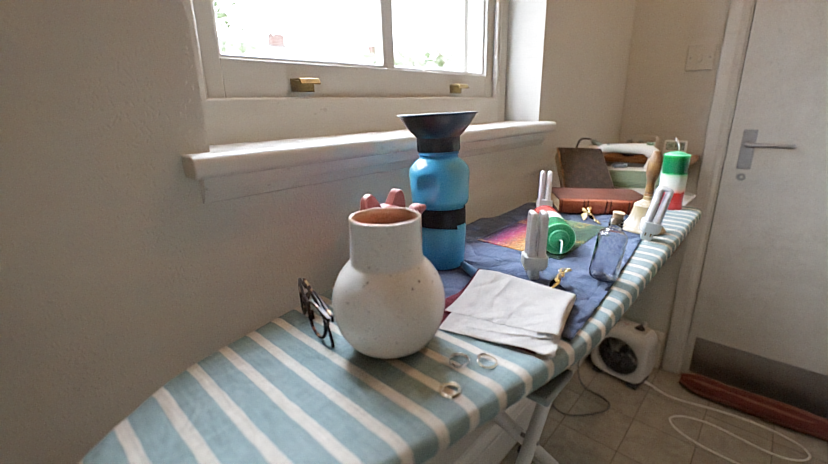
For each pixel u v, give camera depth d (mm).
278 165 531
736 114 1416
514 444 1401
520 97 1148
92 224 426
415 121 558
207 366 414
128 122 433
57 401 432
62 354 428
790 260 1408
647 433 1436
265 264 587
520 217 921
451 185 582
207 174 467
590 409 1557
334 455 303
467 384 378
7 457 408
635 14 1552
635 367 1707
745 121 1404
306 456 303
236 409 353
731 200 1484
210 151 507
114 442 320
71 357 434
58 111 389
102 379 460
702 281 1609
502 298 507
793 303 1429
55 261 409
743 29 1343
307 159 561
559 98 1201
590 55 1312
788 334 1459
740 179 1450
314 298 489
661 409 1546
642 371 1612
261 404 358
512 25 1114
